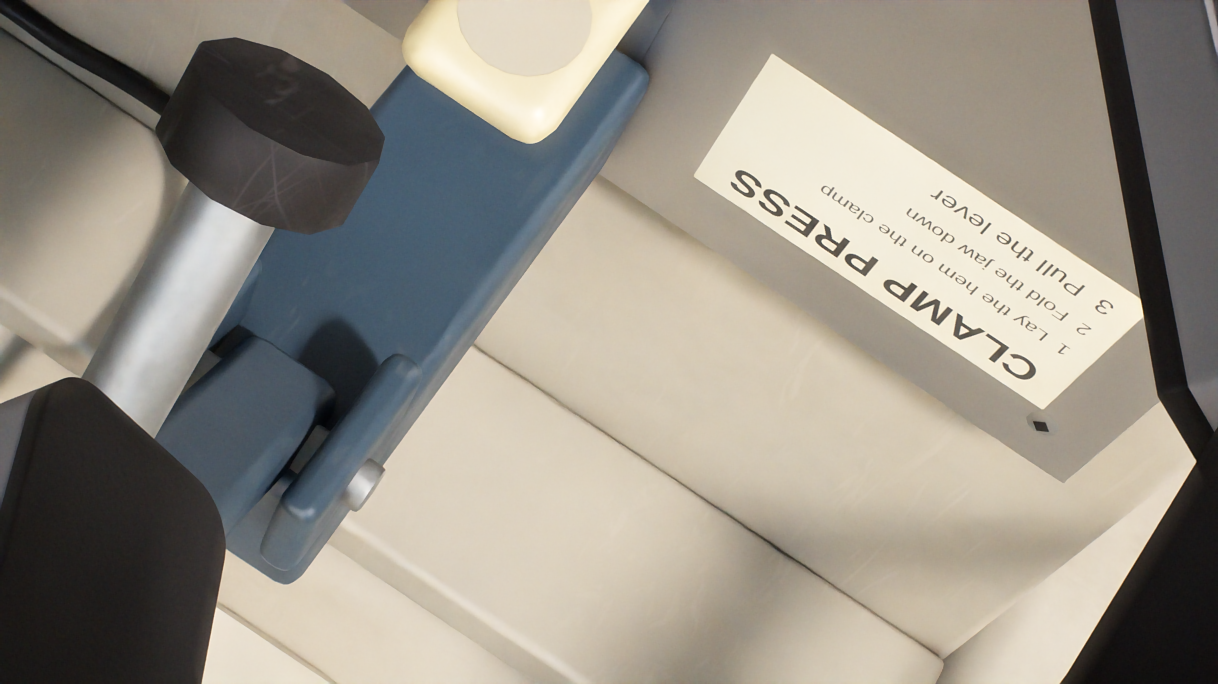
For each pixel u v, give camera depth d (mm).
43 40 626
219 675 575
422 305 447
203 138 263
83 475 169
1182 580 106
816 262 514
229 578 610
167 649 171
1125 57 131
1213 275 118
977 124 457
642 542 628
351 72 577
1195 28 130
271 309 436
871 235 497
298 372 423
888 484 593
